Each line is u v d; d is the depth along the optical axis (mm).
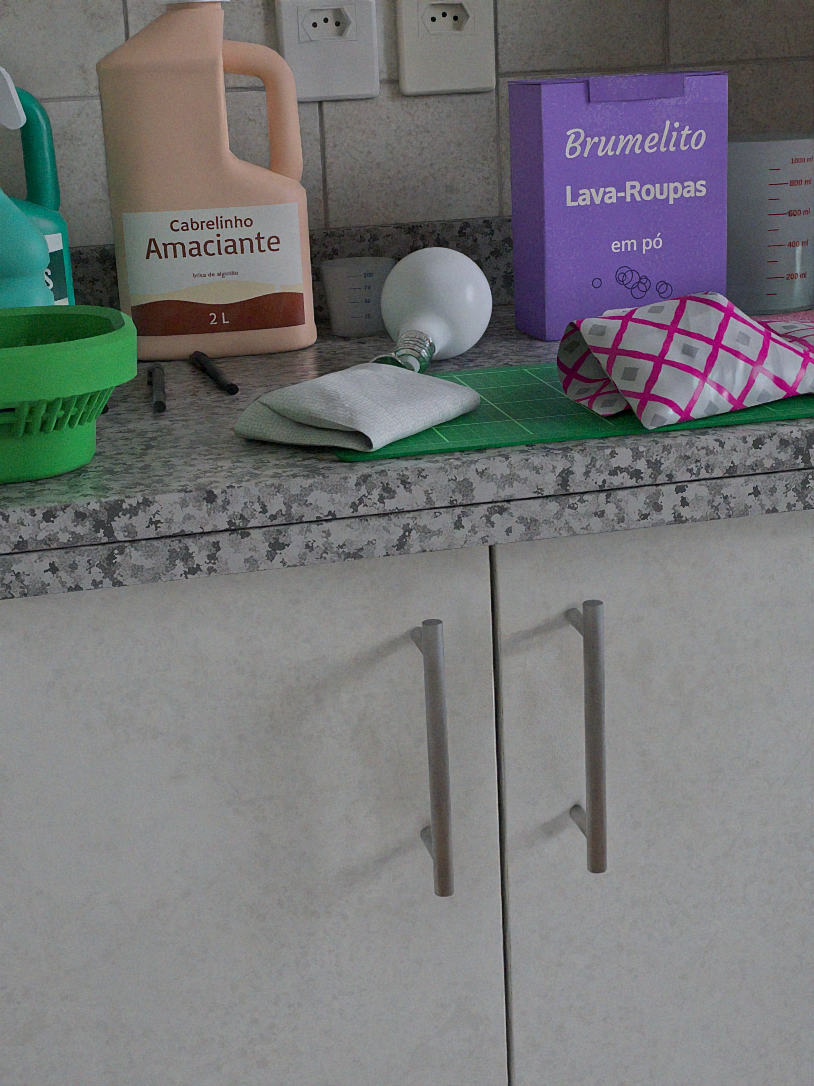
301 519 923
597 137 1252
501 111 1440
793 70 1488
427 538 941
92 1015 1004
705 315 1016
